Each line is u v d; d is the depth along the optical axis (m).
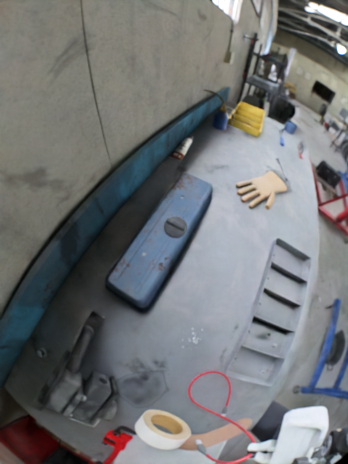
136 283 0.323
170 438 0.124
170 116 0.536
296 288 0.370
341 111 3.602
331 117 2.684
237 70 0.993
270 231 0.465
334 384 0.456
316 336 0.889
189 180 0.461
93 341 0.308
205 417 0.208
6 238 0.210
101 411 0.172
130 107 0.342
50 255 0.292
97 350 0.298
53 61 0.127
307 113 4.193
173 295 0.374
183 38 0.297
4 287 0.225
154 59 0.289
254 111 0.943
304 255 0.395
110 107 0.291
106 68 0.213
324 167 1.680
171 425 0.183
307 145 2.489
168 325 0.339
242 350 0.299
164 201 0.422
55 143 0.229
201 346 0.313
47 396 0.150
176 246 0.367
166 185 0.536
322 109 3.384
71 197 0.333
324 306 1.025
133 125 0.395
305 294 0.332
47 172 0.245
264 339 0.308
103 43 0.164
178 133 0.582
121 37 0.178
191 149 0.639
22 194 0.214
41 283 0.290
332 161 2.376
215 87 0.768
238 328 0.332
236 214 0.491
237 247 0.438
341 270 1.195
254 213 0.496
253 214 0.494
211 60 0.524
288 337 0.294
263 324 0.329
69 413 0.142
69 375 0.195
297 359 0.813
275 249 0.431
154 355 0.302
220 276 0.398
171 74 0.384
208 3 0.209
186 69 0.427
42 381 0.224
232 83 1.065
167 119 0.530
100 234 0.445
